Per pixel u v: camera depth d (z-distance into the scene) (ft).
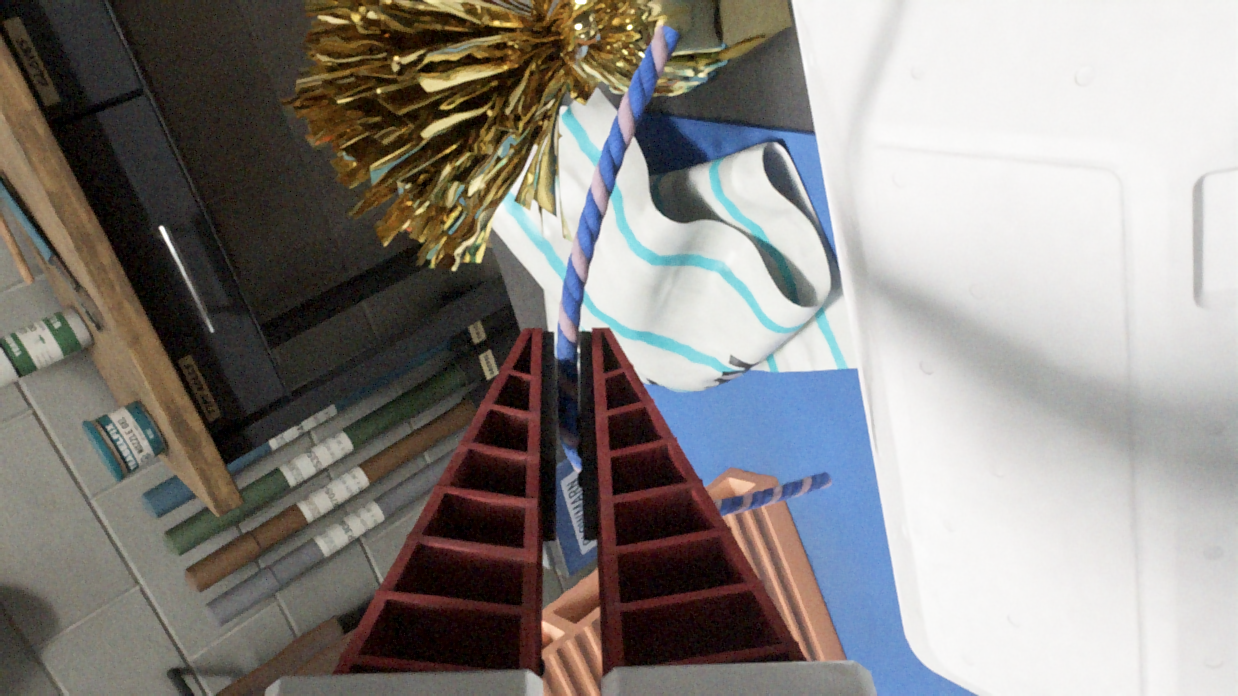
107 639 6.591
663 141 1.285
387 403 7.161
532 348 0.552
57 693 6.478
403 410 7.152
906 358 0.699
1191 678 0.660
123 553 6.542
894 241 0.656
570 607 1.371
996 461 0.682
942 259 0.634
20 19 4.387
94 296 4.776
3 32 4.361
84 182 4.680
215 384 5.260
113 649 6.629
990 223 0.594
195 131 6.214
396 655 0.418
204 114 6.223
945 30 0.595
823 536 1.441
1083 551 0.663
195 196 5.000
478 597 0.438
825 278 1.146
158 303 4.998
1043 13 0.551
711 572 0.443
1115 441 0.602
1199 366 0.554
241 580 7.059
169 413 4.993
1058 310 0.588
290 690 0.347
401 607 0.401
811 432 1.346
